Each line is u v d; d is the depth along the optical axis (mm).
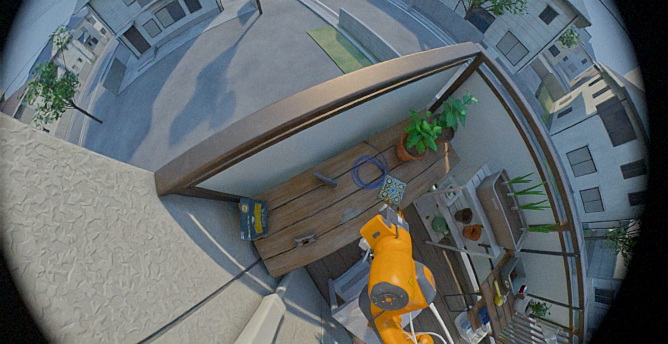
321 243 624
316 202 679
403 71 388
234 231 582
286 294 634
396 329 231
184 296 207
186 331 150
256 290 461
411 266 241
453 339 798
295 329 470
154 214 257
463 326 752
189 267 273
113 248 127
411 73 391
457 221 862
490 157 662
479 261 878
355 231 637
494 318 386
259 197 685
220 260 399
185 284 231
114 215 156
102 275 86
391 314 233
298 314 587
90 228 101
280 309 415
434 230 1117
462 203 899
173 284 203
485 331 651
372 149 751
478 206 603
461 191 927
